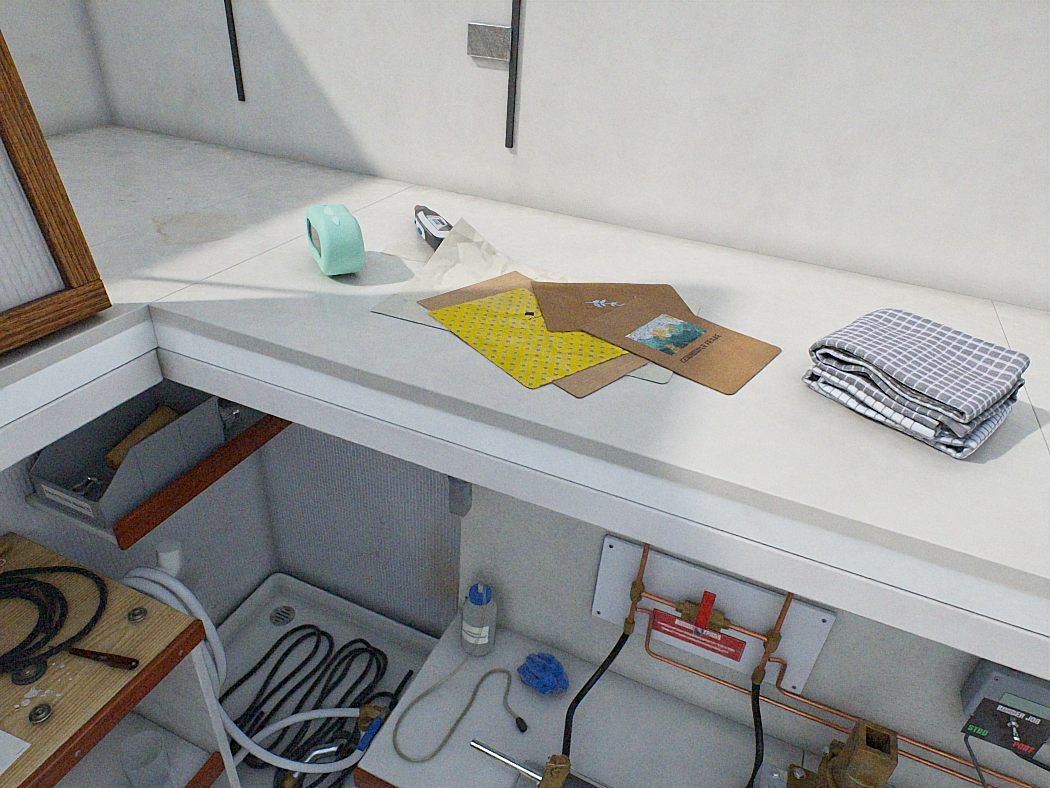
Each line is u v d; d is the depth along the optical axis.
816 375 0.777
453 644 1.468
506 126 1.204
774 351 0.843
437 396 0.722
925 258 1.045
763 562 0.655
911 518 0.600
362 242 0.913
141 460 1.238
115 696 1.001
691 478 0.643
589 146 1.169
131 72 1.488
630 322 0.879
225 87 1.409
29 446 0.749
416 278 0.951
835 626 1.153
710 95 1.057
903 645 1.117
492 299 0.911
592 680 1.335
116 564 1.508
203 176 1.289
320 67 1.301
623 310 0.909
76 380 0.780
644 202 1.176
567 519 1.282
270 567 2.050
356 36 1.242
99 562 1.464
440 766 1.248
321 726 1.711
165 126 1.522
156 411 1.408
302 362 0.779
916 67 0.940
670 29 1.037
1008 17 0.878
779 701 1.286
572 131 1.168
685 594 1.234
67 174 1.244
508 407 0.703
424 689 1.375
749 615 1.198
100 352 0.799
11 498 1.244
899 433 0.712
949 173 0.982
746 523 0.642
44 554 1.216
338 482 1.777
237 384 0.844
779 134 1.045
